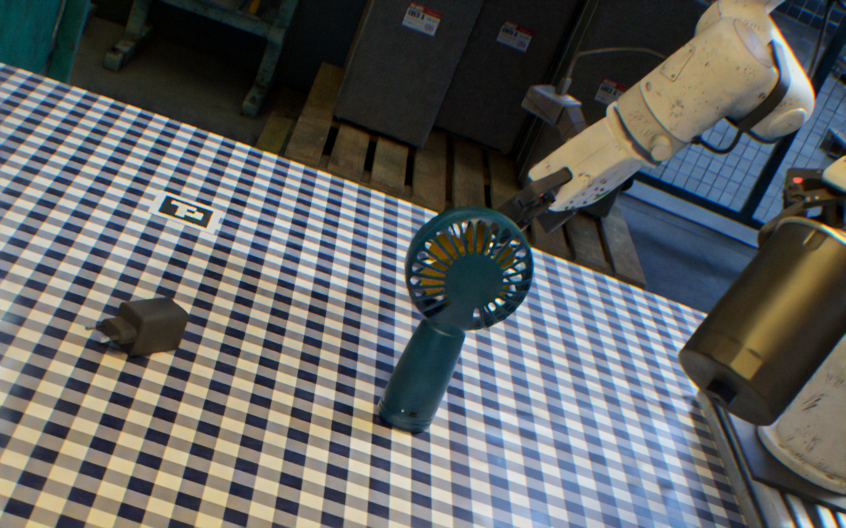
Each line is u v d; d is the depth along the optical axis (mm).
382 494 1010
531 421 1206
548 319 1434
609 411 1286
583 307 1505
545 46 3979
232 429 1014
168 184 1386
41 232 1189
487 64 4036
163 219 1304
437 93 3806
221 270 1249
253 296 1225
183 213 1333
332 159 3598
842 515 1178
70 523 850
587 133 1177
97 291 1129
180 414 1007
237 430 1015
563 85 1225
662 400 1357
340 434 1064
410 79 3793
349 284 1325
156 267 1207
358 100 3849
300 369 1135
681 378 1429
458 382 1221
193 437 986
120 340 1031
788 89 1121
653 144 1146
